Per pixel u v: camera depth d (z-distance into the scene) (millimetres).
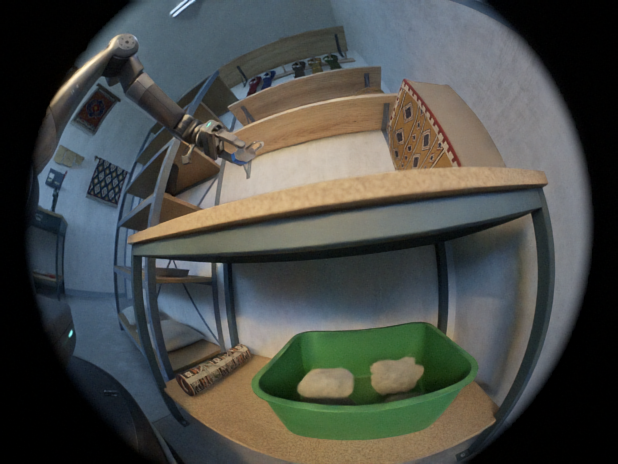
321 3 583
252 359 482
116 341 316
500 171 82
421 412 92
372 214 127
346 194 124
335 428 124
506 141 131
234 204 152
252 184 737
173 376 277
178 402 147
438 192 106
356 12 395
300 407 135
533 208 63
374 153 607
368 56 685
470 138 156
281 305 577
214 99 865
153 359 198
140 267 266
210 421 130
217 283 679
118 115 894
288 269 601
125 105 949
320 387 225
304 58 957
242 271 653
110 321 457
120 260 1193
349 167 623
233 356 402
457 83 197
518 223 142
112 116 787
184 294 735
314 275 571
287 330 548
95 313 387
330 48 850
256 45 1100
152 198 424
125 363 221
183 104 799
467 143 157
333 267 559
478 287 281
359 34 590
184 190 915
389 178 117
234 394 260
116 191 1149
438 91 192
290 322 553
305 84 617
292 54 906
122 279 1161
